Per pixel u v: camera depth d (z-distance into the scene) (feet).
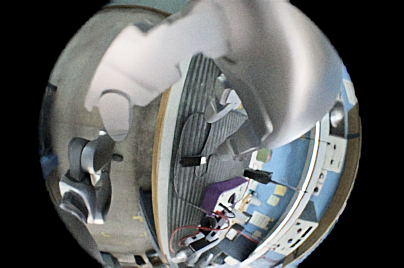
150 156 2.960
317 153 0.608
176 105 0.503
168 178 0.535
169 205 0.550
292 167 1.391
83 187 0.312
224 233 1.545
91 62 1.064
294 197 1.045
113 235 1.700
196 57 0.506
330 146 0.458
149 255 2.544
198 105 0.581
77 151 0.356
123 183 2.406
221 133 0.747
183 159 0.534
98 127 1.800
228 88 0.274
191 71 0.507
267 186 1.758
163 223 0.540
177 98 0.499
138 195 2.530
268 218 1.463
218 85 0.303
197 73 0.534
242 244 1.363
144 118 2.683
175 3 1.143
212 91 0.630
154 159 0.519
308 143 1.159
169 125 0.498
